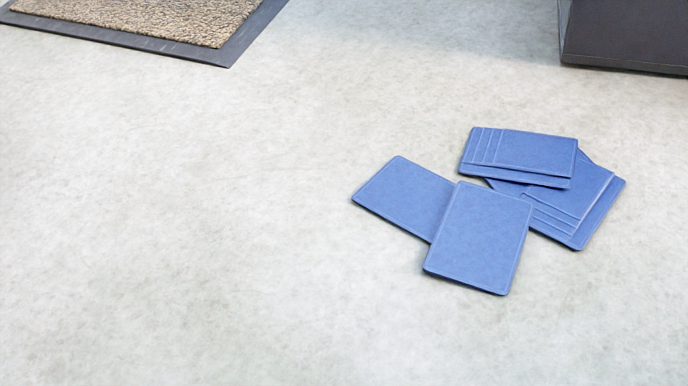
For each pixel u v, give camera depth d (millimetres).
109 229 634
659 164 671
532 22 848
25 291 588
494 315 558
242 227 631
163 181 675
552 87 758
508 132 697
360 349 541
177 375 529
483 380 519
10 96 782
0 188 677
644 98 742
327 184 665
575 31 743
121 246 620
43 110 761
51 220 644
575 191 638
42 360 540
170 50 821
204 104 755
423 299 571
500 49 809
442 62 794
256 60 809
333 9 880
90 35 853
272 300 575
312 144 705
